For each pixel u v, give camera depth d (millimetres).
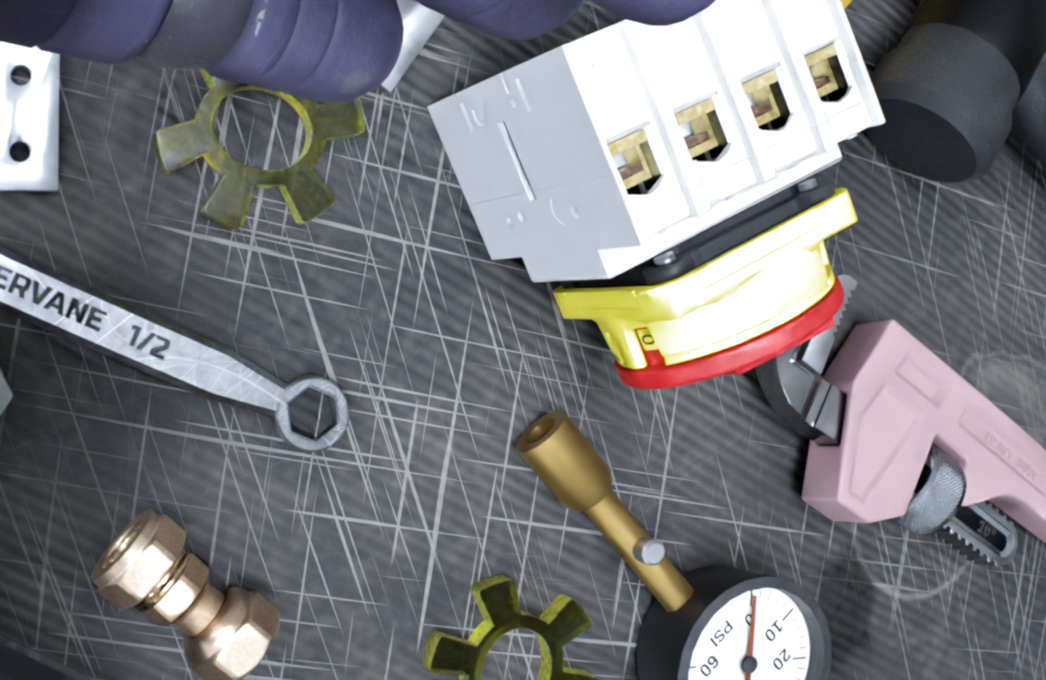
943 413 400
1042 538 440
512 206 328
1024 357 446
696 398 388
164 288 322
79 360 314
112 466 317
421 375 351
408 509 350
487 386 360
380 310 346
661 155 282
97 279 315
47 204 310
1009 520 418
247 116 331
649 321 310
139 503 320
